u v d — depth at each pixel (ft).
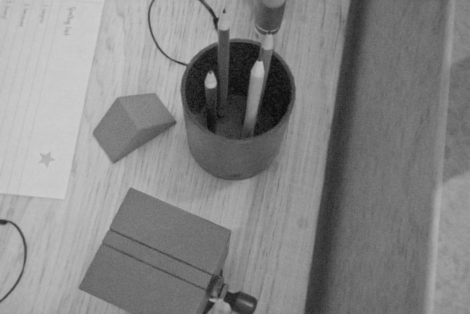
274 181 1.425
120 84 1.502
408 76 1.005
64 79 1.497
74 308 1.304
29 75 1.497
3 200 1.384
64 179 1.404
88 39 1.540
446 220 0.735
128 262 0.984
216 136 1.126
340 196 1.460
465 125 0.782
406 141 0.934
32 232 1.360
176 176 1.421
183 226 1.009
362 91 1.442
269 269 1.350
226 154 1.206
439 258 0.717
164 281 0.976
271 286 1.337
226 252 1.182
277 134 1.179
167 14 1.580
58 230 1.364
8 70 1.500
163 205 1.021
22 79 1.492
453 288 0.705
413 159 0.873
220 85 1.265
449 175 0.756
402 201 0.888
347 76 1.762
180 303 0.964
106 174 1.416
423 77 0.908
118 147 1.395
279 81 1.268
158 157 1.436
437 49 0.862
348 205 1.327
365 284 1.018
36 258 1.339
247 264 1.352
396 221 0.899
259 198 1.409
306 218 1.396
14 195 1.389
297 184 1.425
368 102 1.332
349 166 1.416
